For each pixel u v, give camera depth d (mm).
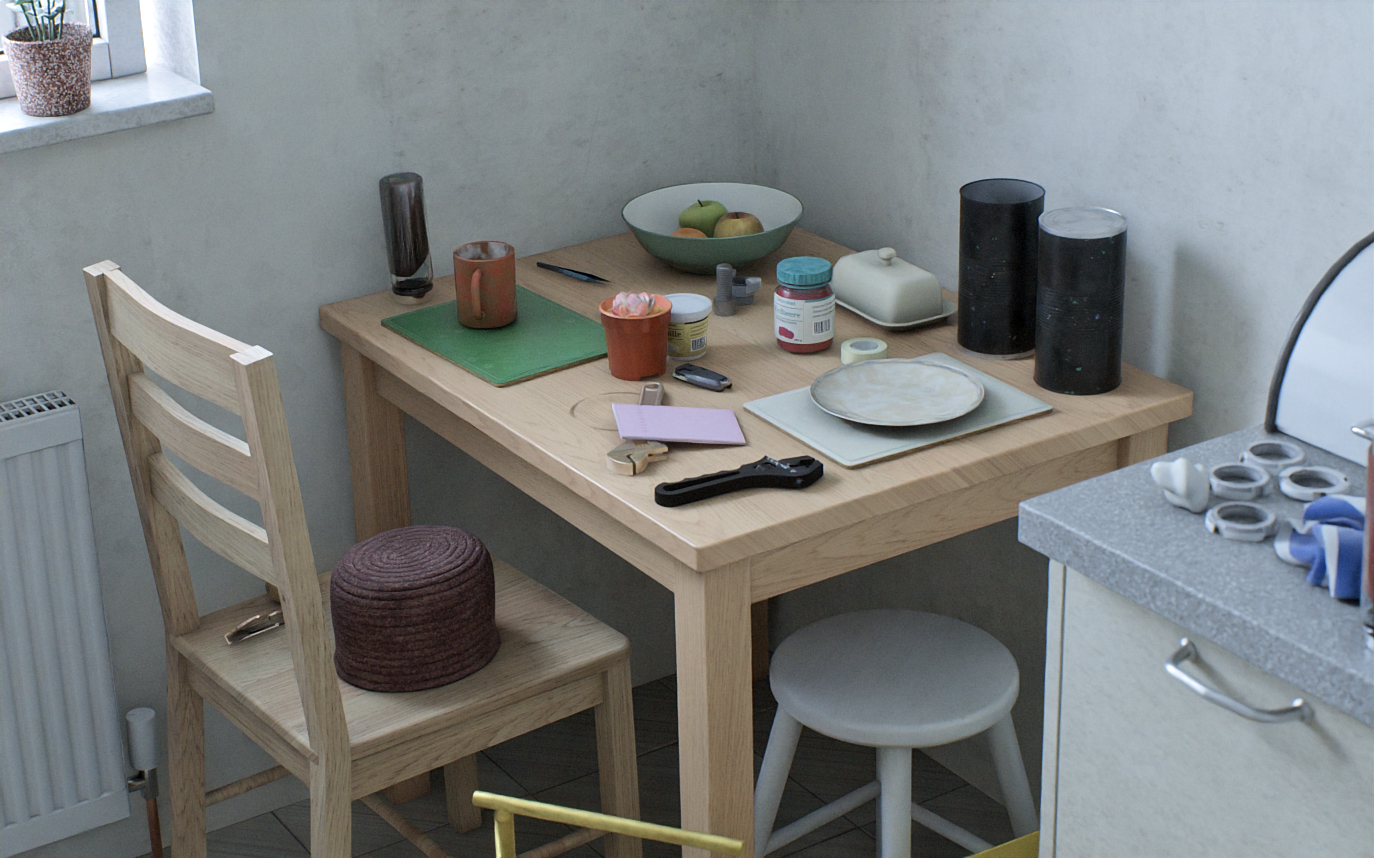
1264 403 2728
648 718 3623
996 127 3029
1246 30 2624
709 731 2581
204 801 3078
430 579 2796
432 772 3512
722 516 2537
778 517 2528
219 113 3072
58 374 3068
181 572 2960
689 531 2508
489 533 3486
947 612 3357
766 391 2850
